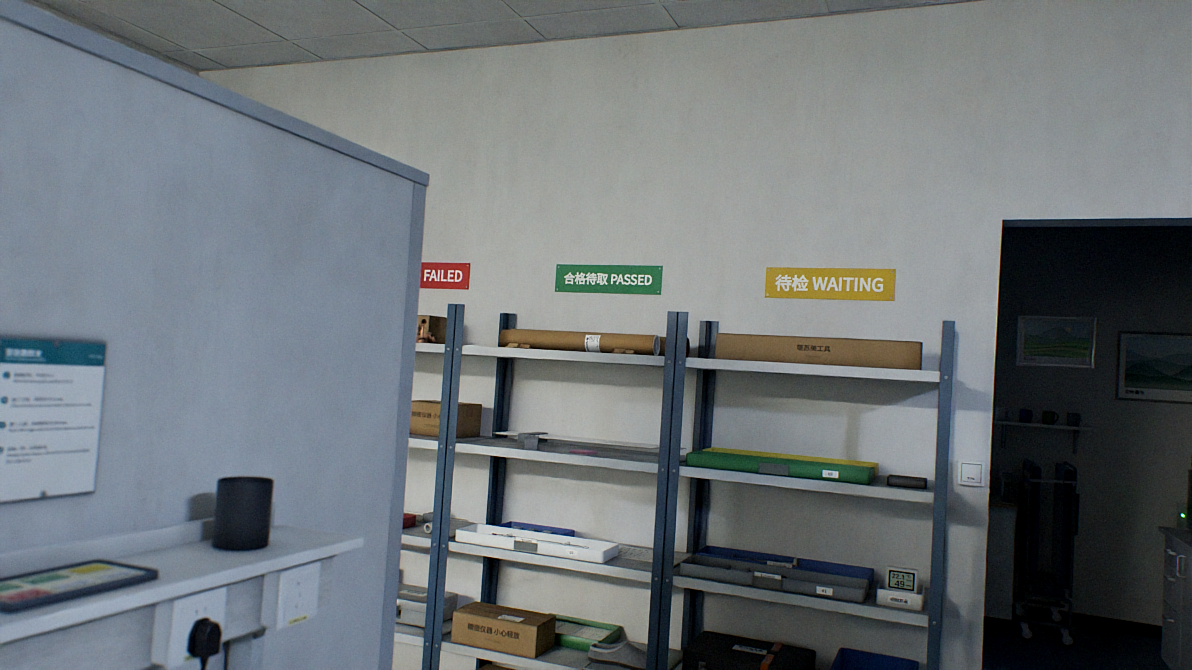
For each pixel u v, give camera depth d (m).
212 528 1.390
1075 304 6.360
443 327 3.722
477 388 3.877
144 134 1.325
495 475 3.780
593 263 3.702
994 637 5.786
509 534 3.475
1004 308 6.530
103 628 1.072
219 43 4.158
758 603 3.368
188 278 1.411
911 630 3.162
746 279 3.454
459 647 3.343
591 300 3.696
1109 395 6.251
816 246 3.360
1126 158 2.993
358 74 4.212
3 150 1.136
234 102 1.475
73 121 1.221
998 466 6.488
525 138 3.856
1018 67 3.133
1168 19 2.972
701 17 3.490
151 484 1.365
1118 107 3.011
